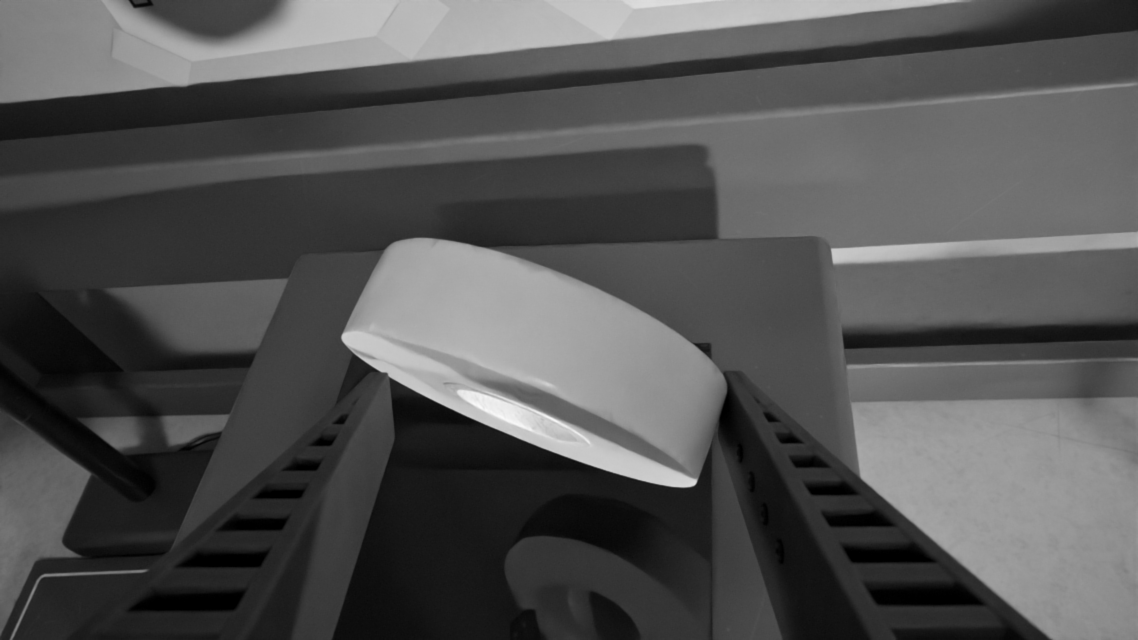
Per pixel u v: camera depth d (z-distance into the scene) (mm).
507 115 317
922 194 316
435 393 175
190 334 555
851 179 313
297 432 246
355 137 326
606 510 212
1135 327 466
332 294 282
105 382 463
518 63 354
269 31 351
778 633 186
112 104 393
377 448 146
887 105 284
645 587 198
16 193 360
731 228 340
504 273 126
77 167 347
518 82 362
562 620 196
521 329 122
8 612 419
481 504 220
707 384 138
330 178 336
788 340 236
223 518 106
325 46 355
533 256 277
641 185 324
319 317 276
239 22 348
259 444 246
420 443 236
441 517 219
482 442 232
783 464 121
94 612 405
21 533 449
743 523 204
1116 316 460
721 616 190
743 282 253
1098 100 276
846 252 435
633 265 266
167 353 578
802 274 251
